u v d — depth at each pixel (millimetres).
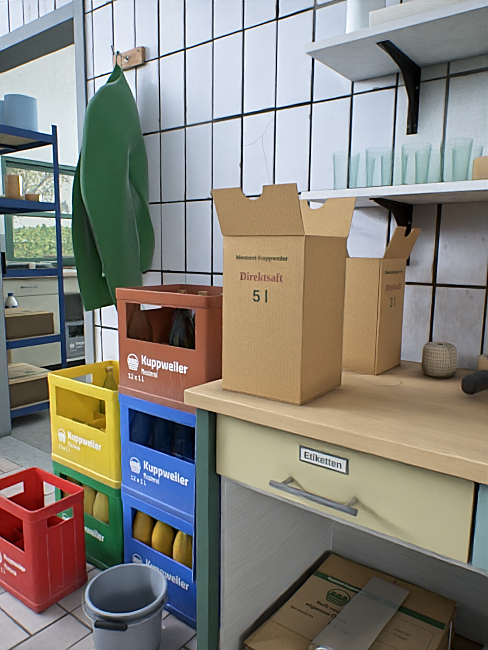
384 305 1147
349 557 1480
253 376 974
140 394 1529
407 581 1376
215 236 1702
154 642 1391
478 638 1274
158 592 1480
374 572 1366
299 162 1475
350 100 1360
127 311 1599
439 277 1268
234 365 999
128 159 1732
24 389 3250
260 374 964
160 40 1755
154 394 1494
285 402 938
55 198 3230
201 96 1671
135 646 1344
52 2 2101
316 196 1176
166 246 1850
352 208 1031
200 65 1659
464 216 1217
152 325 1690
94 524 1769
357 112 1351
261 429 958
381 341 1155
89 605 1339
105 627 1292
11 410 3152
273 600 1271
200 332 1352
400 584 1318
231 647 1141
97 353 2182
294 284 898
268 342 945
